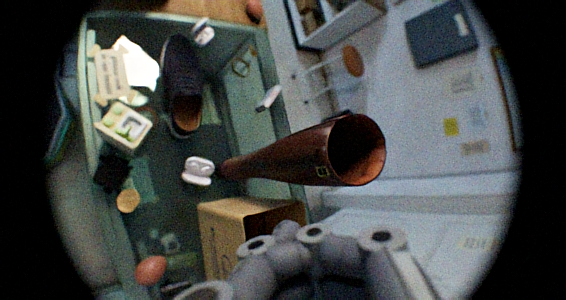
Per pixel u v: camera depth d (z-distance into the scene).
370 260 0.062
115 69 0.471
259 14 0.762
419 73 1.735
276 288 0.082
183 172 0.525
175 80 0.494
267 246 0.085
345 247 0.073
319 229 0.087
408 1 1.660
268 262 0.079
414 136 1.870
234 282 0.065
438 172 1.755
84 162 1.070
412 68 1.771
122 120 0.393
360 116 0.301
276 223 0.499
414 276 0.051
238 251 0.088
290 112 2.087
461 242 0.937
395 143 2.021
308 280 0.088
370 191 1.891
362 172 0.330
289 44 2.224
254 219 0.583
